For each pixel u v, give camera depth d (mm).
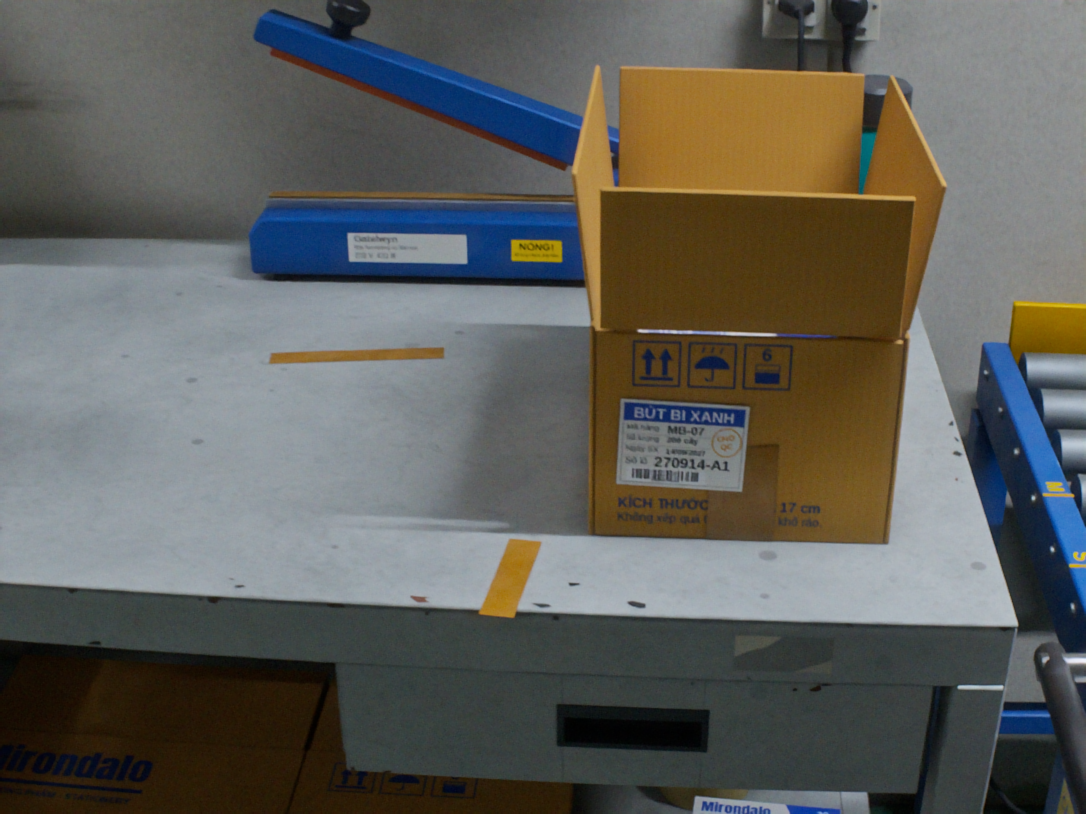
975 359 1735
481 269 1570
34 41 1660
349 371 1402
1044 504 1358
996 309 1706
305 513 1177
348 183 1707
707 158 1320
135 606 1088
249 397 1356
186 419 1319
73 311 1537
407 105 1536
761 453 1103
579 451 1263
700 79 1297
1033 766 1982
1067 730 915
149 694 1815
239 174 1712
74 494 1203
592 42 1615
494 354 1431
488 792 1661
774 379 1078
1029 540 1411
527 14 1607
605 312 1065
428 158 1687
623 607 1061
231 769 1692
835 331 1058
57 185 1735
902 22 1575
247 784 1670
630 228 1027
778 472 1110
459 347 1446
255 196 1723
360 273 1583
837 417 1087
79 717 1772
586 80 1633
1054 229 1658
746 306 1053
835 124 1300
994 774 1992
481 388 1368
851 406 1082
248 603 1078
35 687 1822
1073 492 1397
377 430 1298
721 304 1054
